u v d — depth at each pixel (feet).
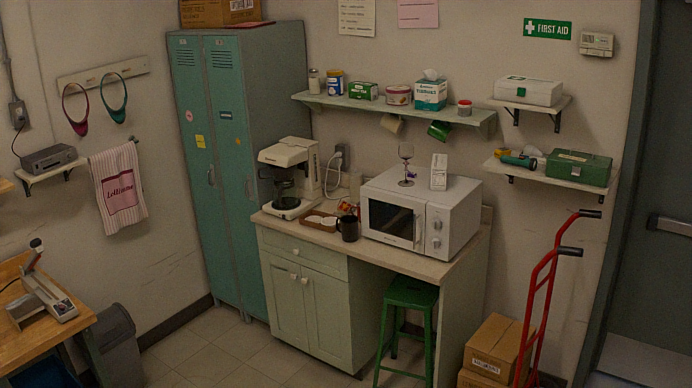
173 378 9.132
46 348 5.828
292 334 9.330
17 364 5.509
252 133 8.269
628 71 5.839
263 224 8.422
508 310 8.316
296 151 8.099
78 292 8.425
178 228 10.030
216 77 8.249
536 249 7.592
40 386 7.492
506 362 6.676
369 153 8.916
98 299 8.798
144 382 8.925
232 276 10.199
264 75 8.186
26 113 6.909
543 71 6.543
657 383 7.841
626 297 7.746
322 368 9.294
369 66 8.238
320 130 9.416
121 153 8.292
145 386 8.928
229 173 8.977
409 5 7.375
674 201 6.752
